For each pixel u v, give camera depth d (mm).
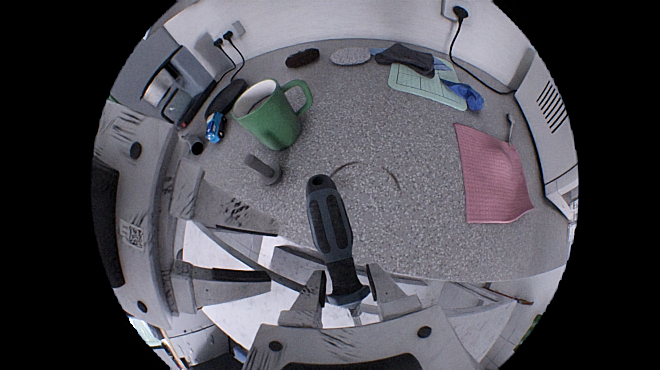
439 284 687
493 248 127
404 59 240
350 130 224
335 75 276
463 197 163
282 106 174
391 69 253
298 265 810
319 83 276
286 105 182
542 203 93
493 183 151
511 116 158
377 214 183
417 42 276
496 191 145
